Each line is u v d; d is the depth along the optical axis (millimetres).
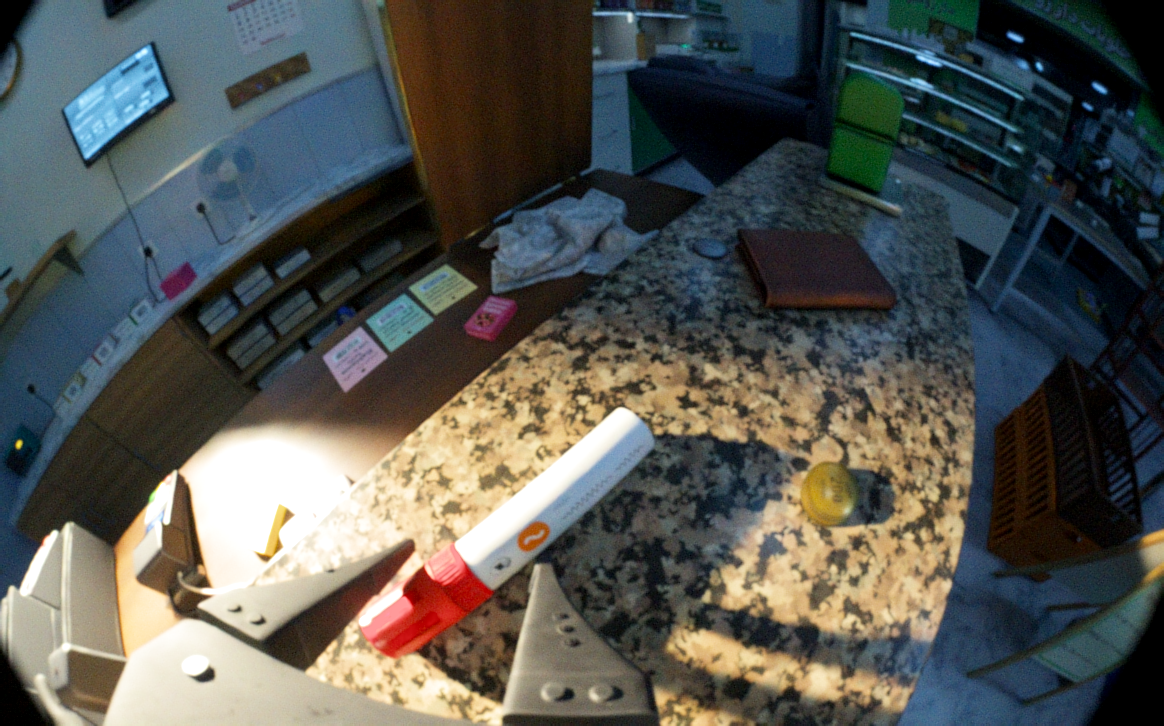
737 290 232
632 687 53
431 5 326
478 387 204
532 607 88
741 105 512
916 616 85
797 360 187
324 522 154
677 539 136
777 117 466
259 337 1236
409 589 110
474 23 386
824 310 210
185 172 874
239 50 787
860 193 304
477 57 429
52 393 545
